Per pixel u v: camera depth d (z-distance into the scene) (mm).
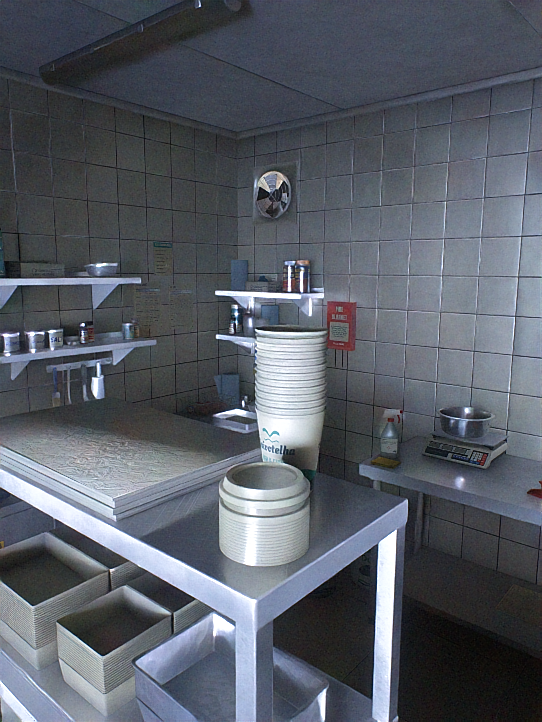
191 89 2985
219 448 782
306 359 648
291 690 691
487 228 2901
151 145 3405
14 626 838
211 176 3801
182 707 622
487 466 2714
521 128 2743
